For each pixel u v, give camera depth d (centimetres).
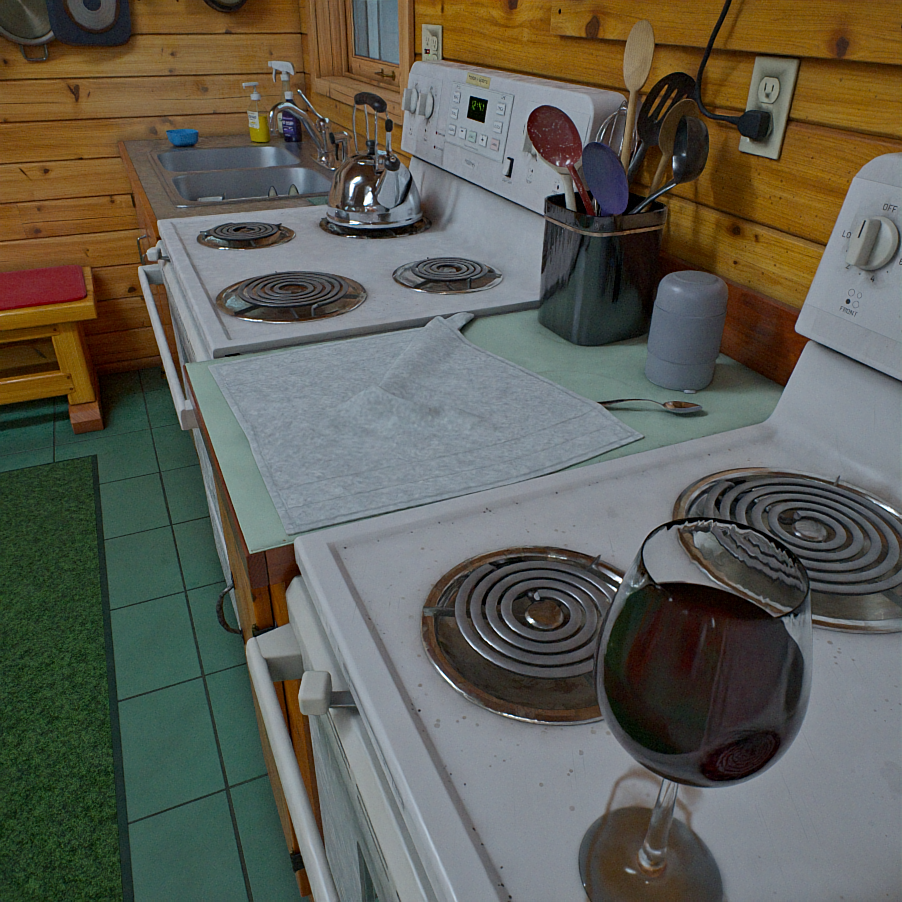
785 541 68.6
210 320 114.8
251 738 159.8
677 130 102.6
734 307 105.4
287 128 271.9
